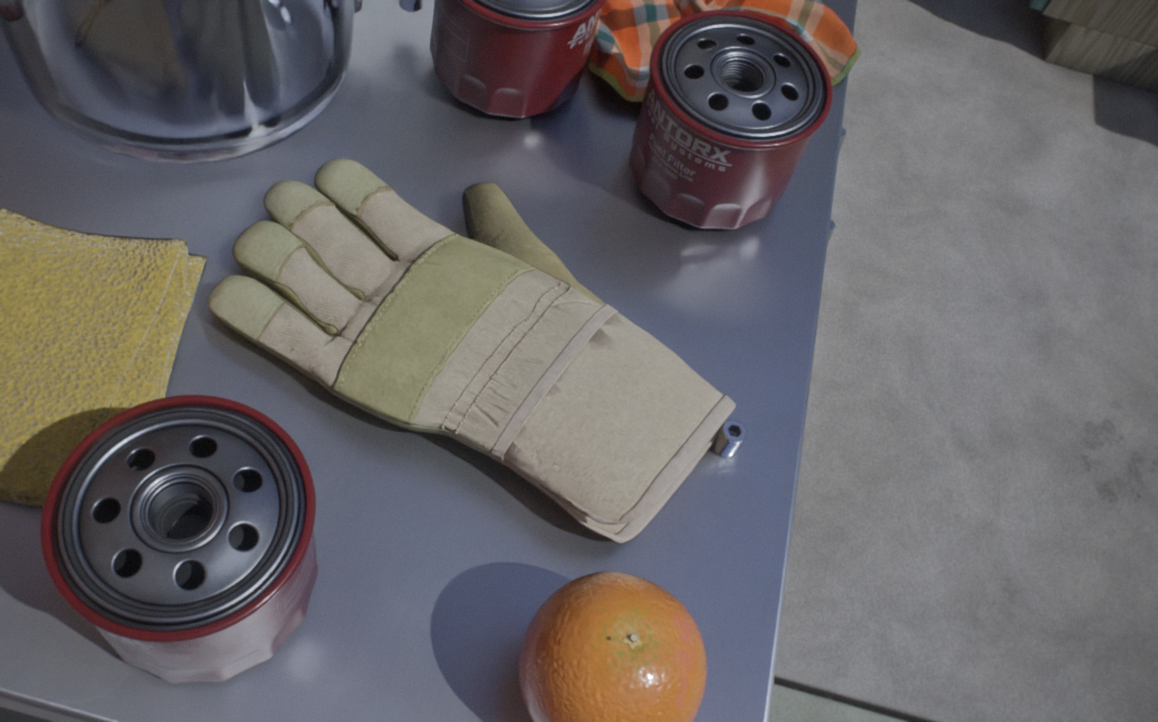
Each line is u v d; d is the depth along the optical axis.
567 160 0.656
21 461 0.497
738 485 0.560
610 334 0.542
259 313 0.542
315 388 0.552
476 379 0.523
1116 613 1.562
